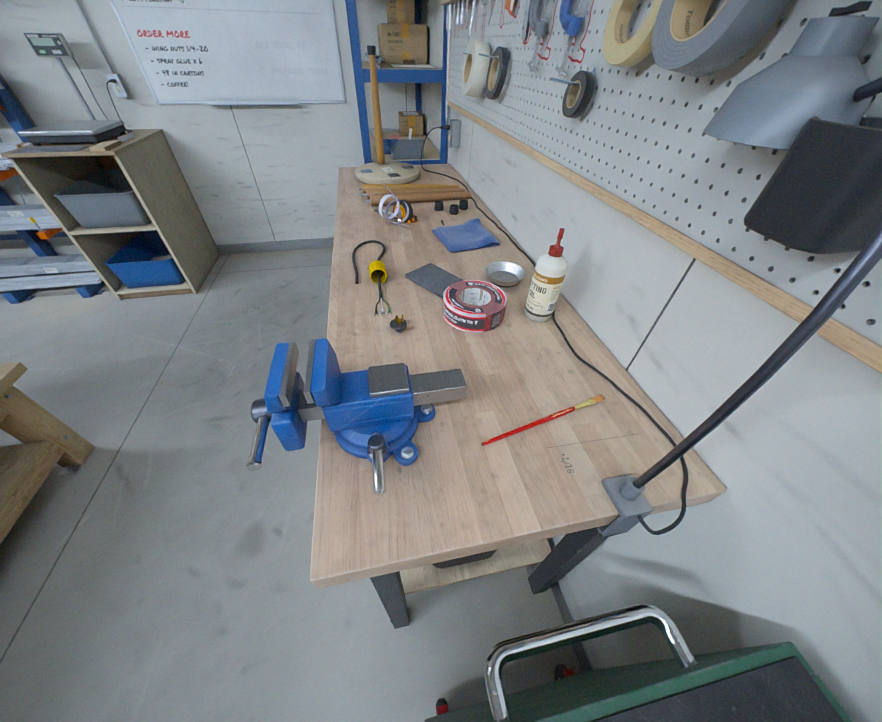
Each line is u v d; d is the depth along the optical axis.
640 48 0.462
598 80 0.604
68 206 1.924
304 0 1.948
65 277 2.346
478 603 1.101
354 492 0.464
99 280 2.342
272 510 1.308
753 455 0.442
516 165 1.020
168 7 1.867
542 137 0.811
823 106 0.273
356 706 0.925
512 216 1.093
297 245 2.930
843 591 0.366
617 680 0.485
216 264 2.735
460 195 1.340
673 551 0.595
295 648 1.011
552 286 0.691
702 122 0.431
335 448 0.514
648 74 0.505
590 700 0.371
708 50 0.352
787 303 0.361
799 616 0.411
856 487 0.345
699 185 0.445
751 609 0.469
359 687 0.952
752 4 0.317
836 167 0.257
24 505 1.191
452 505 0.453
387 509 0.448
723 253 0.425
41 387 1.746
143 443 1.514
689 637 0.583
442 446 0.519
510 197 1.090
